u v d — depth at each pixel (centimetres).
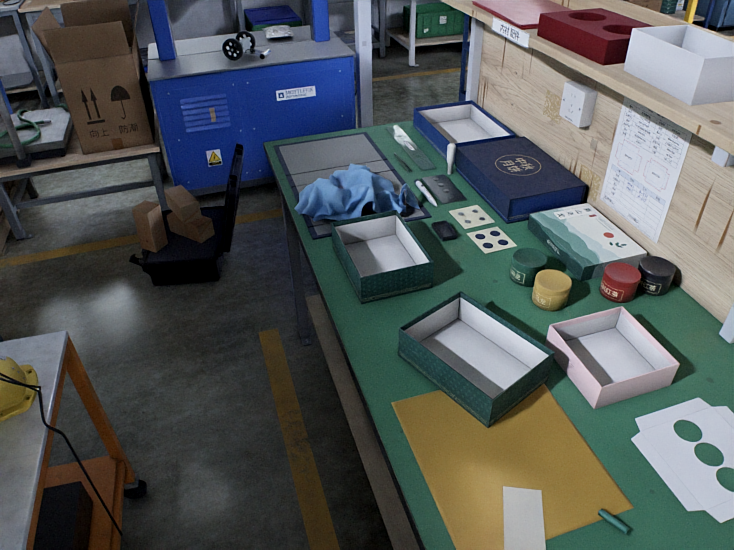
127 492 169.5
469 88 189.8
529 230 138.8
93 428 194.2
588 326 107.4
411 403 97.0
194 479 177.8
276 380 210.6
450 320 112.3
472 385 91.0
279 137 298.2
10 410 112.9
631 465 86.0
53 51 245.6
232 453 185.5
